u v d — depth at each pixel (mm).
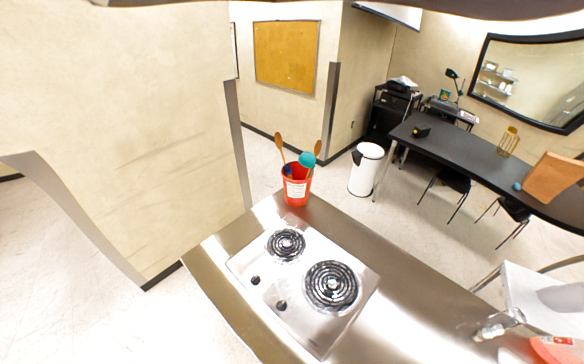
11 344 1046
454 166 1509
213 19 954
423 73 2680
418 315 654
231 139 1505
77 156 750
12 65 501
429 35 2312
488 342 533
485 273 1653
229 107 1354
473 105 2384
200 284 726
